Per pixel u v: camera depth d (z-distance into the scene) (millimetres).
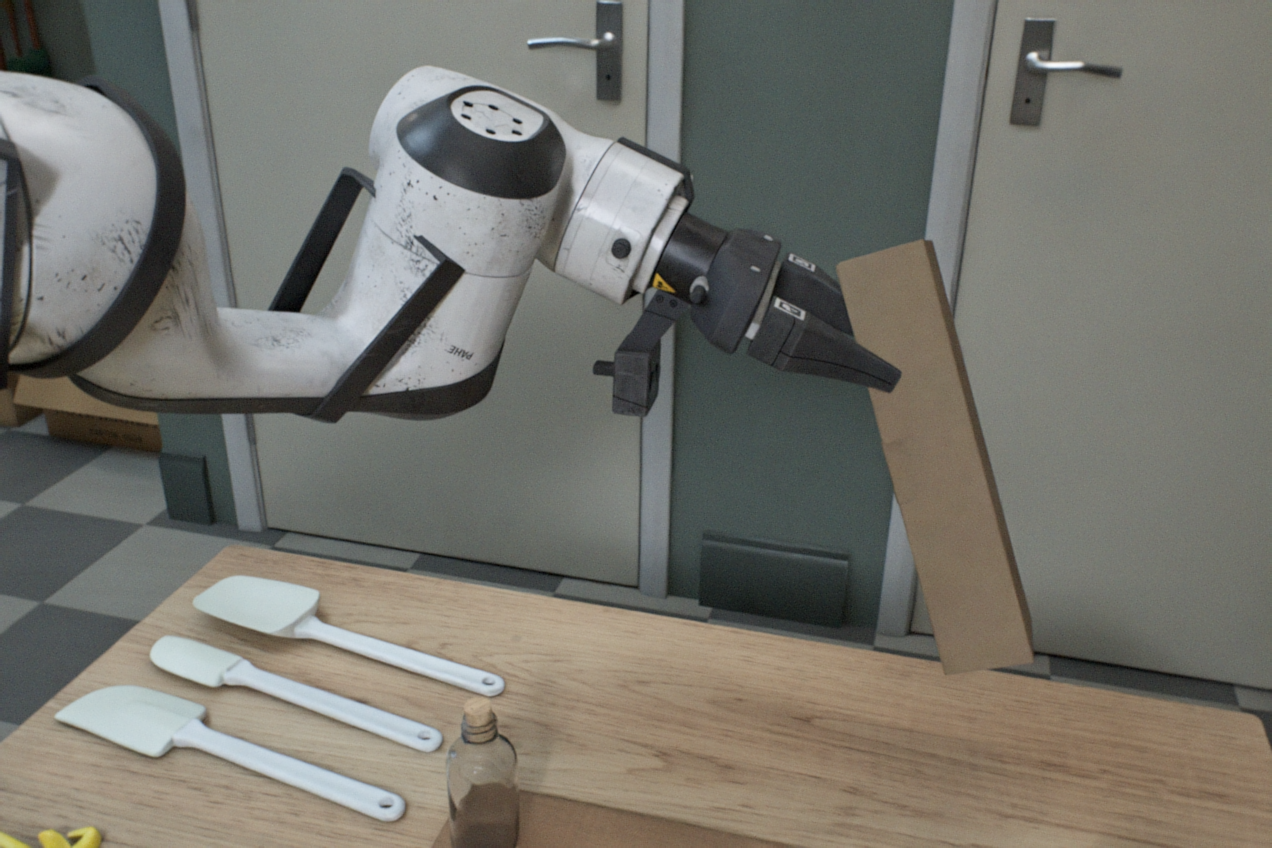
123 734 750
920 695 807
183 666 809
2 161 398
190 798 708
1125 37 1645
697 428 2080
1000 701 802
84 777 723
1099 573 1989
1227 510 1885
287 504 2406
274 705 788
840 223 1861
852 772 736
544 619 884
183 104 2070
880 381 669
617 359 723
